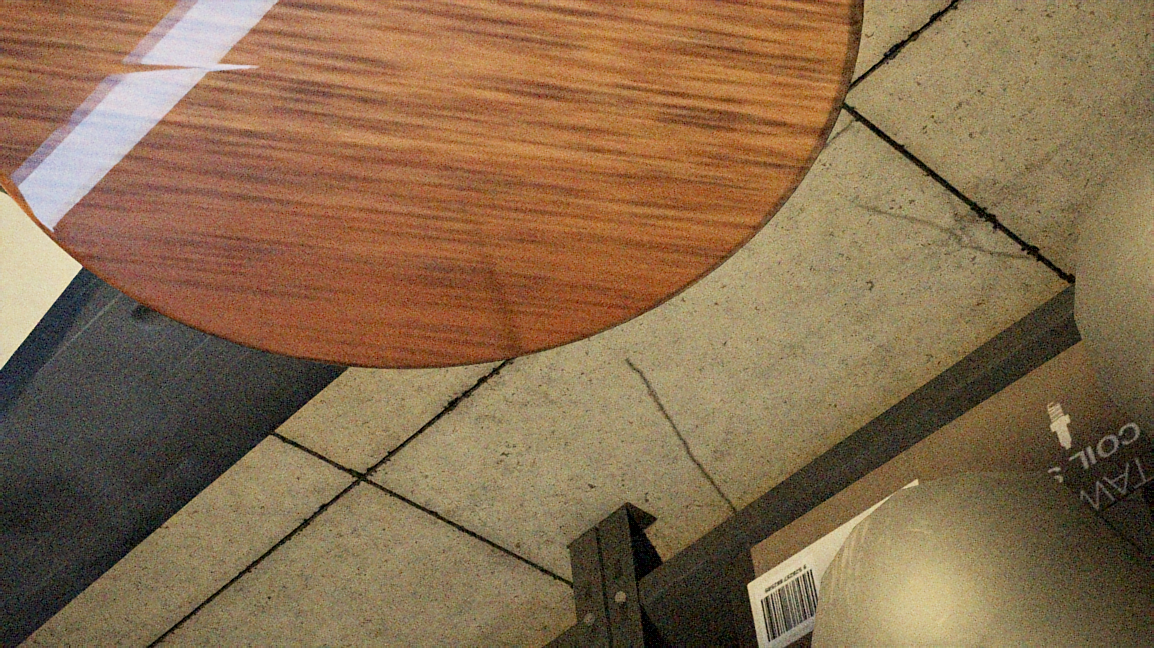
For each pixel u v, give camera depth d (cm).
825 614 8.4
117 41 20.4
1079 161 162.8
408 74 21.0
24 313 40.2
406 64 20.9
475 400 177.3
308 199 22.2
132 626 196.8
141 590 192.7
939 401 165.1
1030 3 150.4
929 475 165.7
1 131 21.1
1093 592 7.9
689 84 21.5
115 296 40.3
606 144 22.0
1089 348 7.4
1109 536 8.2
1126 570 8.0
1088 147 161.8
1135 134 161.3
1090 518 8.2
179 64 20.7
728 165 22.4
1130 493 150.1
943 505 8.2
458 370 174.2
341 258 22.9
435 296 23.5
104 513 45.2
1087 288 7.2
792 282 170.0
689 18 20.8
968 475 8.5
